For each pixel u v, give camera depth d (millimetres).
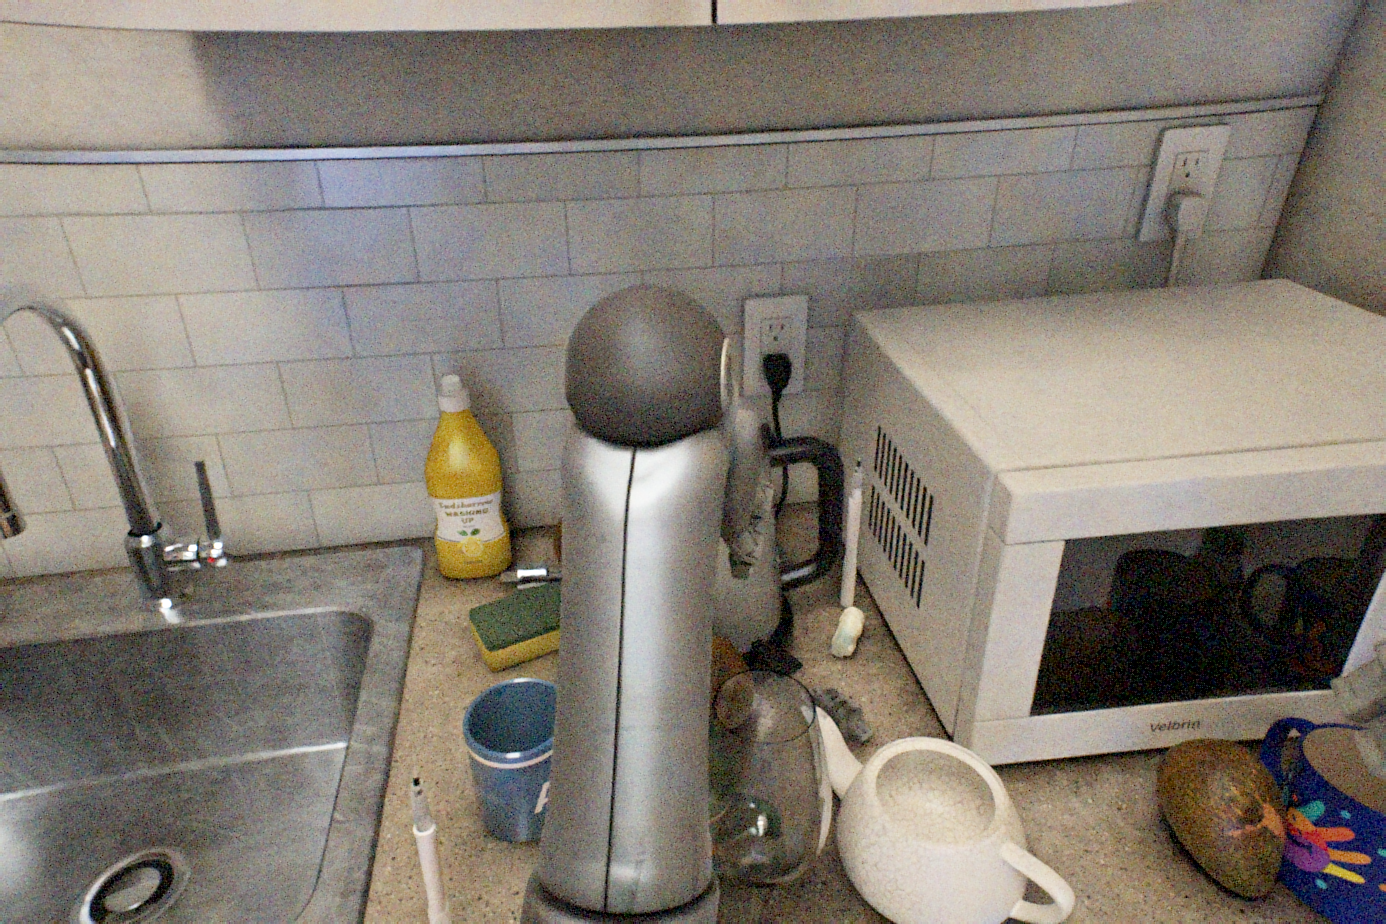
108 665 959
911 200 977
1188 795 670
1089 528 660
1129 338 866
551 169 910
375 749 799
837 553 892
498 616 903
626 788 365
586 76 883
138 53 828
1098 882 686
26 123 843
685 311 376
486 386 1004
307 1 535
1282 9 953
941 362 827
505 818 703
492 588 995
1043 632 699
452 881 692
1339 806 637
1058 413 736
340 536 1063
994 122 949
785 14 572
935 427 757
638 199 935
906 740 693
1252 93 986
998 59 932
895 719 823
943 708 792
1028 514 647
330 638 983
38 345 922
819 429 1088
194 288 916
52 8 523
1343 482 671
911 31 908
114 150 855
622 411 370
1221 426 712
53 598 995
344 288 935
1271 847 658
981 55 928
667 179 930
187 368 951
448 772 779
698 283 984
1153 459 679
